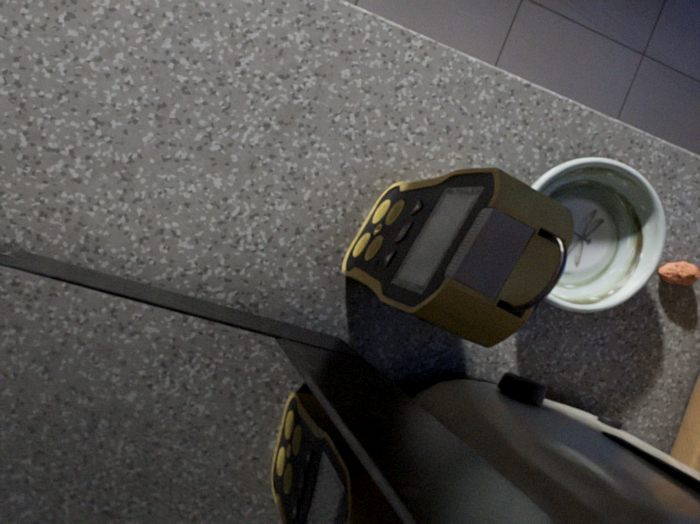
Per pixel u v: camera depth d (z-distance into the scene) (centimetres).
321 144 31.7
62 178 28.8
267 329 26.7
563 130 35.2
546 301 33.5
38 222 28.7
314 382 19.4
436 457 15.3
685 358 39.0
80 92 28.6
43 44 28.0
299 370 20.8
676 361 38.8
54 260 27.2
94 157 29.0
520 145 34.6
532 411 29.1
